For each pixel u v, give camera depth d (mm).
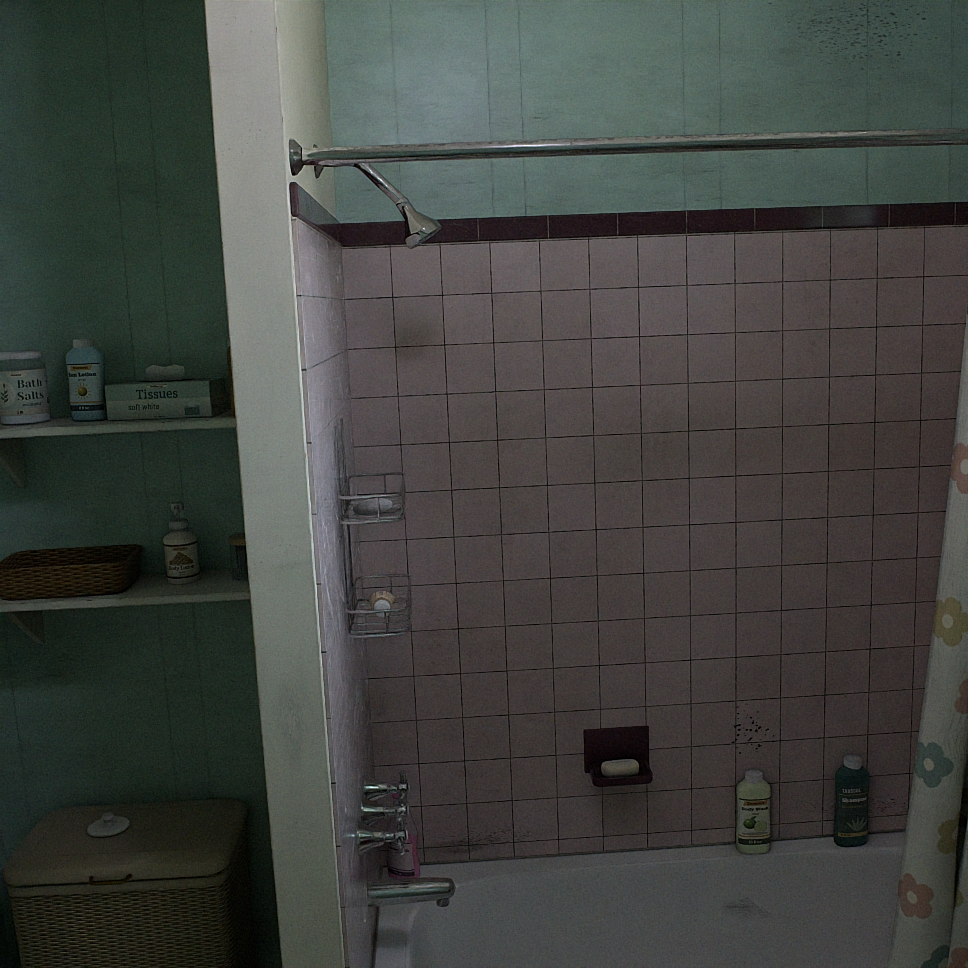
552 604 2427
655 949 2482
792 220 2309
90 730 2427
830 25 2256
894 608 2473
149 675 2413
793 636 2471
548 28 2227
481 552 2398
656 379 2355
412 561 2393
